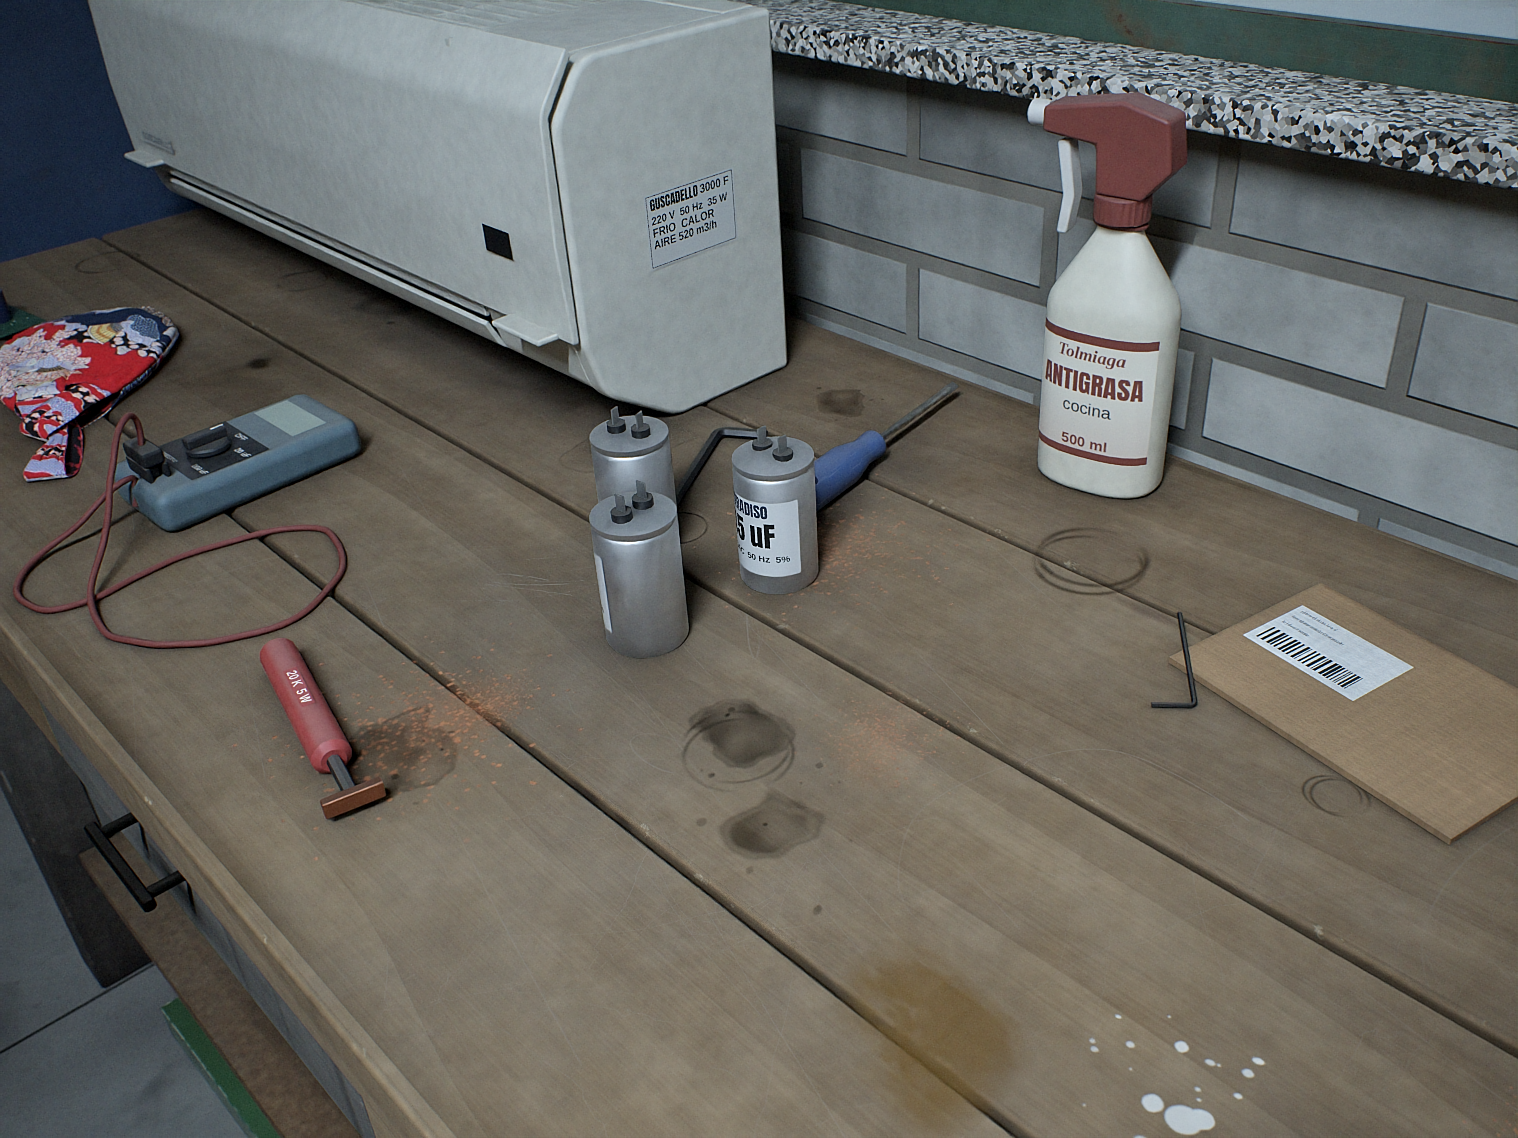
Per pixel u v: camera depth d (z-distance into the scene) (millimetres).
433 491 996
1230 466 979
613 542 771
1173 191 922
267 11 1144
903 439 1023
